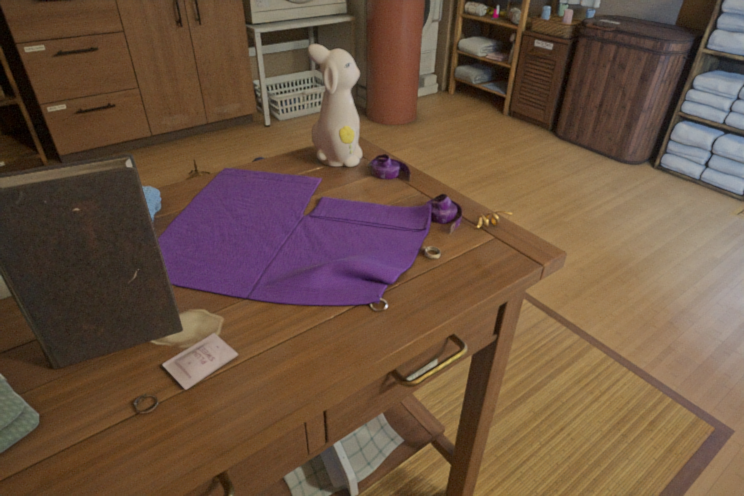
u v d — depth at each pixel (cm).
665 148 247.9
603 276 179.3
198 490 47.4
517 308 72.7
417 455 120.1
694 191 234.2
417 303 57.8
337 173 85.0
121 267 46.1
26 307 44.1
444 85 350.1
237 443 42.7
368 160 89.7
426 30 315.9
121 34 228.4
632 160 256.1
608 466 118.6
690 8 240.6
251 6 257.7
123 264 46.0
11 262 41.4
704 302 168.5
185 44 247.4
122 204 43.0
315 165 87.3
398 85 283.7
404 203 76.9
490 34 340.8
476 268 63.6
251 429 43.7
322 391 47.2
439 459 119.3
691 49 229.4
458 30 321.1
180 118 263.4
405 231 69.9
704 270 183.3
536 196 227.6
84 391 46.7
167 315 51.2
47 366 49.2
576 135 274.7
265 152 262.0
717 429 127.5
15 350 50.8
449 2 318.3
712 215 216.2
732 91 216.1
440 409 131.1
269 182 81.3
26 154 237.2
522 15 279.4
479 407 84.3
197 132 279.9
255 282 60.1
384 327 54.5
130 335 50.5
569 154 266.5
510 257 65.7
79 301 46.0
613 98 250.6
